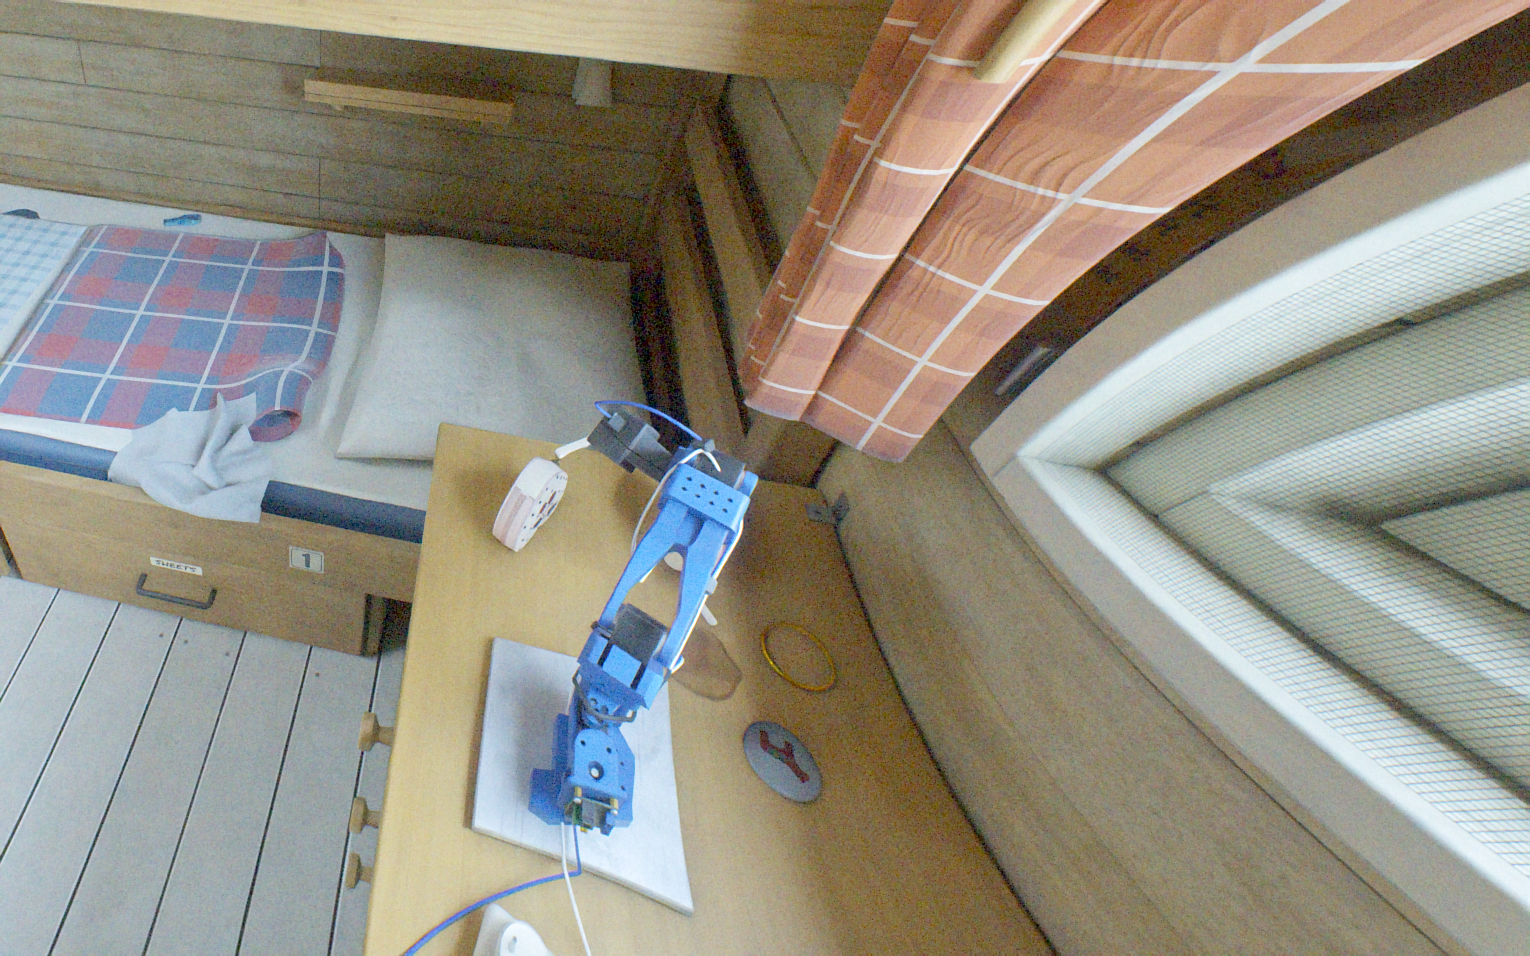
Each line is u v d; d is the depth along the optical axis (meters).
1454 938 0.492
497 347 1.417
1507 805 0.488
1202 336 0.526
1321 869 0.542
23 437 1.405
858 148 0.576
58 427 1.418
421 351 1.412
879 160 0.552
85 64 1.903
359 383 1.524
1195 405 0.561
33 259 1.801
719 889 0.638
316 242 1.762
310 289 1.714
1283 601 0.497
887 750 0.723
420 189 1.919
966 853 0.682
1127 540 0.548
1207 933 0.587
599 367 1.373
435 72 1.729
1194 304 0.522
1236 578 0.509
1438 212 0.475
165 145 1.997
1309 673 0.515
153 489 1.317
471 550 0.862
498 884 0.628
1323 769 0.484
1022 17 0.470
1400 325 0.520
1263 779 0.551
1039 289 0.547
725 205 1.292
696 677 0.759
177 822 1.305
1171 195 0.498
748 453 0.994
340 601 1.392
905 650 0.765
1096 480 0.564
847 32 0.659
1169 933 0.605
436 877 0.630
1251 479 0.552
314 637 1.491
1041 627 0.638
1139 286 0.599
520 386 1.334
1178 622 0.519
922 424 0.640
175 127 1.958
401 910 0.614
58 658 1.510
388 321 1.503
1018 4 0.475
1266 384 0.548
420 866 0.635
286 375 1.446
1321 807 0.488
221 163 1.995
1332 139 0.549
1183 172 0.491
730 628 0.799
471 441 0.981
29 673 1.486
